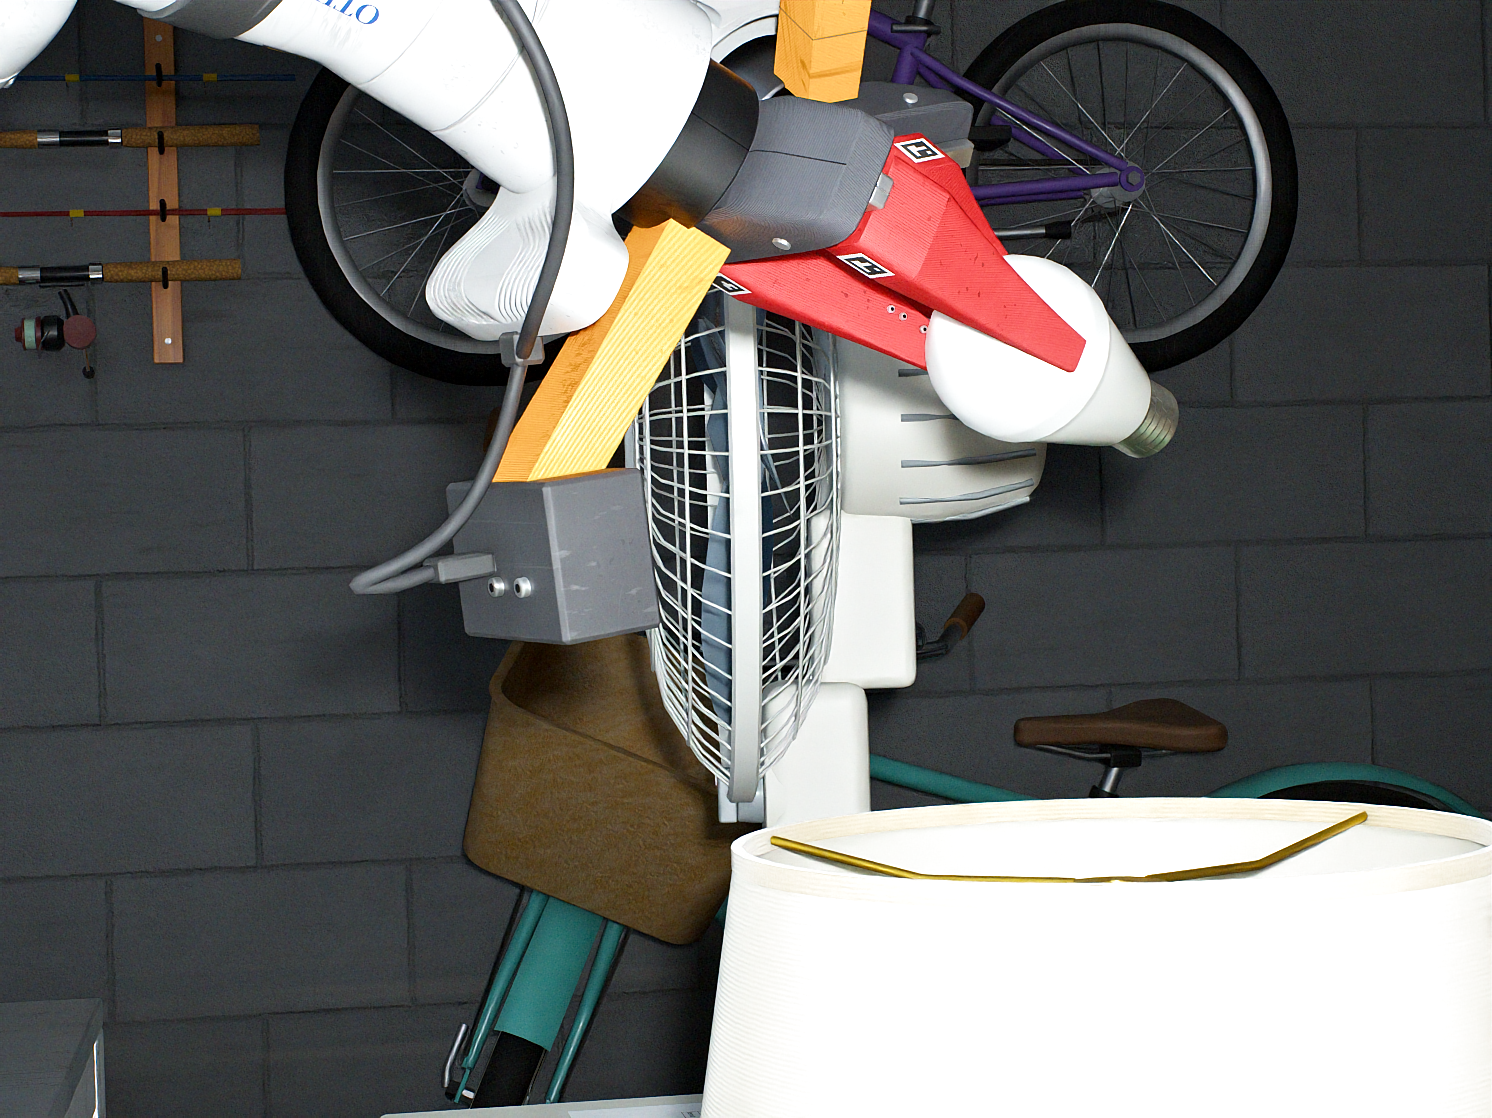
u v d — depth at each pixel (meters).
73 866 3.807
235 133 3.767
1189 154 4.090
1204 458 4.097
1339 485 4.135
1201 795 4.098
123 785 3.819
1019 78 4.043
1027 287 0.858
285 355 3.855
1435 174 4.160
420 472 3.890
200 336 3.834
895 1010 0.687
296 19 0.758
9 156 3.787
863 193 0.800
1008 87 3.721
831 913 0.705
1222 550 4.102
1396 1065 0.677
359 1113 3.879
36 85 3.793
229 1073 3.846
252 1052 3.852
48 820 3.801
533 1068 3.196
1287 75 4.117
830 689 1.611
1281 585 4.119
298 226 3.545
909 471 1.595
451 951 3.901
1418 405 4.157
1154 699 3.745
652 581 0.797
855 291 0.907
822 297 0.900
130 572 3.819
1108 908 0.670
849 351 1.603
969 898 0.680
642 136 0.792
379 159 3.877
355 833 3.876
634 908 3.225
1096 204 3.722
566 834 3.192
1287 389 4.119
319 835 3.867
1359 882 0.680
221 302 3.839
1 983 3.791
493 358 3.589
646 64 0.788
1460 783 4.172
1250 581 4.110
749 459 1.423
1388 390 4.148
